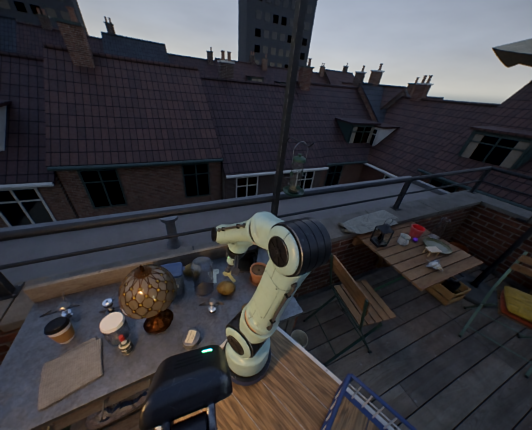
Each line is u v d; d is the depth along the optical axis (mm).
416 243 1870
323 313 2037
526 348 1978
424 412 1503
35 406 711
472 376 1728
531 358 1910
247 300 1083
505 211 2525
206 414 228
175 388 226
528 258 1763
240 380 687
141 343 873
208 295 1079
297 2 967
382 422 674
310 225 391
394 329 1972
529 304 1683
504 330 2098
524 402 1635
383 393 1581
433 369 1730
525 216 2420
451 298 2180
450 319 2124
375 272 2556
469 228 2851
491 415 1544
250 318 551
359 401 708
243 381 686
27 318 927
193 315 990
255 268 1163
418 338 1925
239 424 635
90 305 988
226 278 1186
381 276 2511
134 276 759
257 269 1156
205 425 215
